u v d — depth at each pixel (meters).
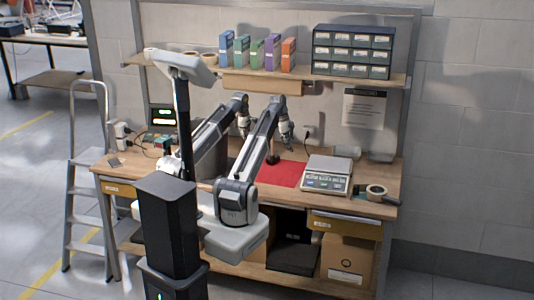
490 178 2.897
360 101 2.891
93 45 3.319
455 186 2.986
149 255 1.975
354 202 2.503
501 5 2.476
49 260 3.483
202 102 3.230
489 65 2.621
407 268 3.361
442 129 2.853
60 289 3.213
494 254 3.112
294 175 2.761
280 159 2.941
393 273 3.336
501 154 2.814
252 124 3.189
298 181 2.701
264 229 1.989
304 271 2.909
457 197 3.014
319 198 2.540
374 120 2.918
